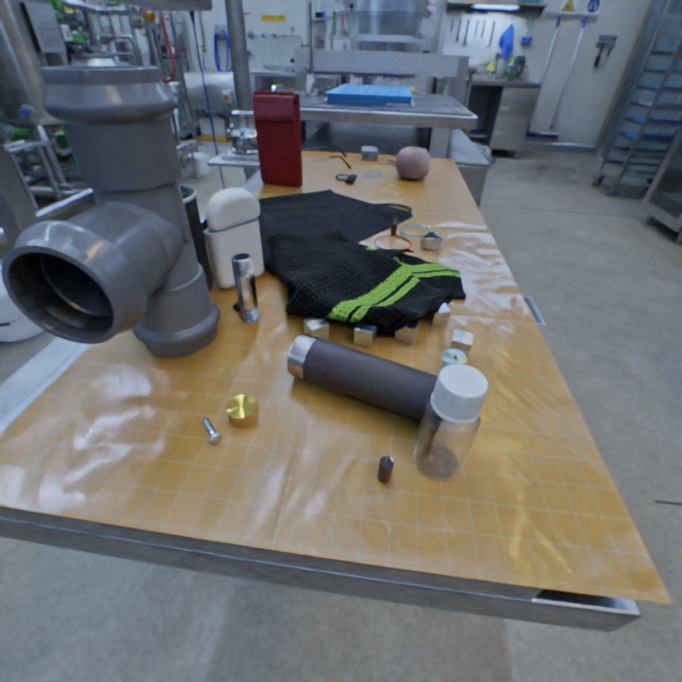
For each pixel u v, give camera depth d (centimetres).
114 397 32.0
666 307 210.5
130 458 27.3
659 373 165.0
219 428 29.8
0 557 98.0
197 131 582.6
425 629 88.7
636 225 317.4
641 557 22.7
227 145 532.3
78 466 26.7
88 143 24.4
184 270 32.6
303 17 500.3
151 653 83.5
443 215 70.8
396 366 30.1
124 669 81.0
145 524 23.6
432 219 68.9
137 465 26.9
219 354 36.9
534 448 29.0
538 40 483.7
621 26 463.6
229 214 41.1
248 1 496.5
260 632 87.4
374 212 70.0
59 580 94.4
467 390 21.8
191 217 38.8
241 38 97.5
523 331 41.5
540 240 283.1
